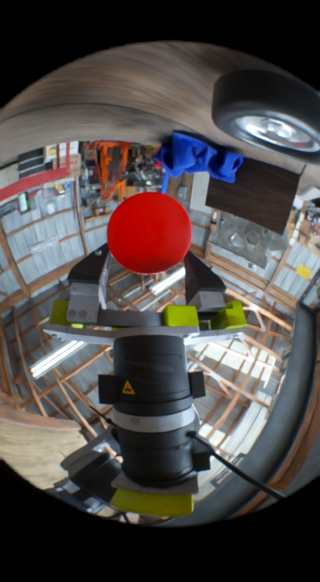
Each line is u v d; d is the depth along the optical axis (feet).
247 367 10.223
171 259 0.455
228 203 0.962
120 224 0.372
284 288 12.244
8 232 6.583
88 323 0.299
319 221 3.693
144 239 0.408
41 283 11.168
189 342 0.397
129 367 0.251
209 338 0.381
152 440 0.167
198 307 0.388
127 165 5.890
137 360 0.255
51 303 11.624
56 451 0.575
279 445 0.612
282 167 0.556
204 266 0.465
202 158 0.669
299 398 1.026
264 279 13.438
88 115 0.199
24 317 9.601
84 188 9.384
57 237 10.691
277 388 7.537
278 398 1.078
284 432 0.732
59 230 10.669
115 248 0.405
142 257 0.435
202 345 13.413
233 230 1.240
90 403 8.074
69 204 10.159
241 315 0.386
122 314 0.333
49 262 11.205
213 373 7.817
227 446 4.342
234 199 0.915
